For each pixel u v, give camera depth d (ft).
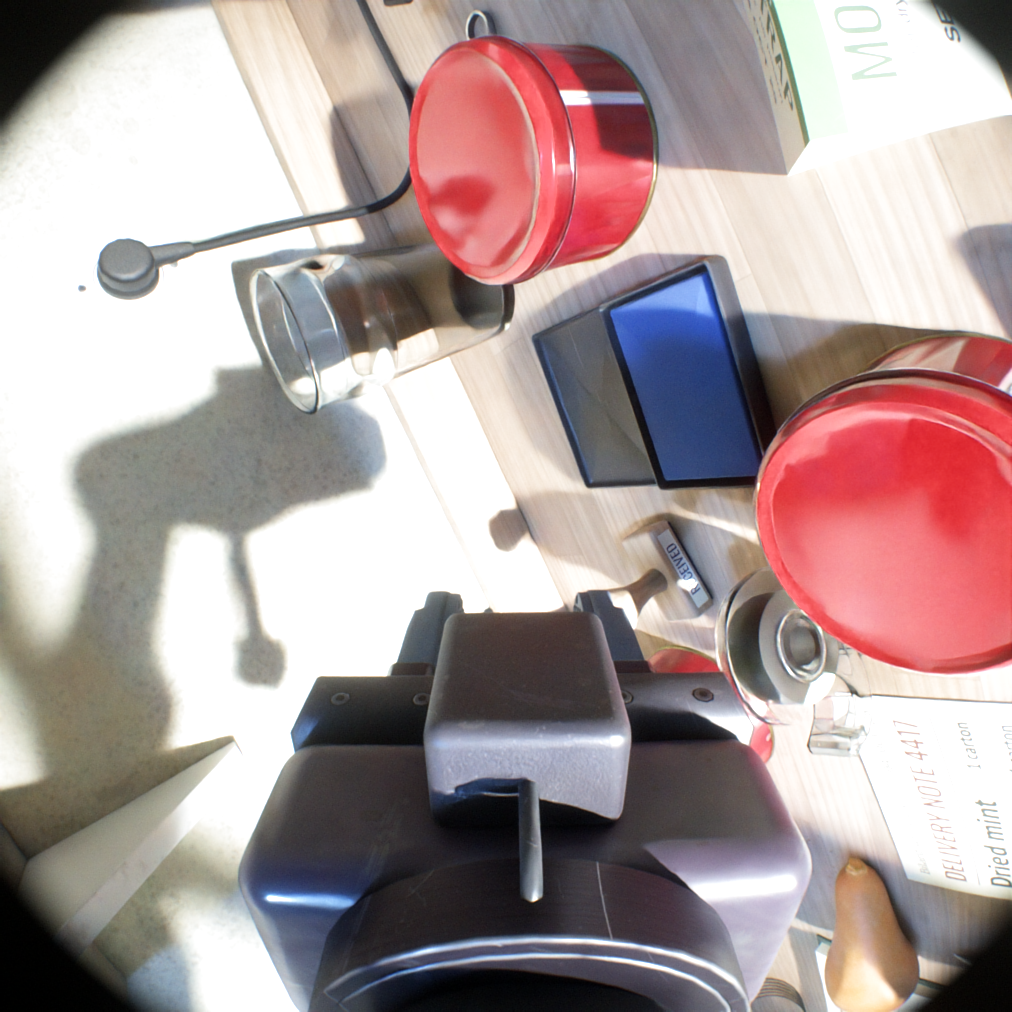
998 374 0.506
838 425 0.563
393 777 0.322
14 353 1.037
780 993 1.622
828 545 0.631
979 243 0.558
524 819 0.255
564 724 0.273
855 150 0.610
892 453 0.531
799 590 0.688
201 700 1.163
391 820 0.294
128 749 1.075
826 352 0.755
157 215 1.208
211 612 1.195
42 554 1.036
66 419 1.083
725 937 0.256
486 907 0.225
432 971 0.216
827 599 0.662
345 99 1.356
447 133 0.811
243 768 1.135
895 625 0.603
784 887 0.267
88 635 1.065
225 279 1.280
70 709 1.029
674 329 0.878
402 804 0.304
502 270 0.849
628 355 0.973
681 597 1.100
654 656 1.313
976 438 0.463
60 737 1.011
